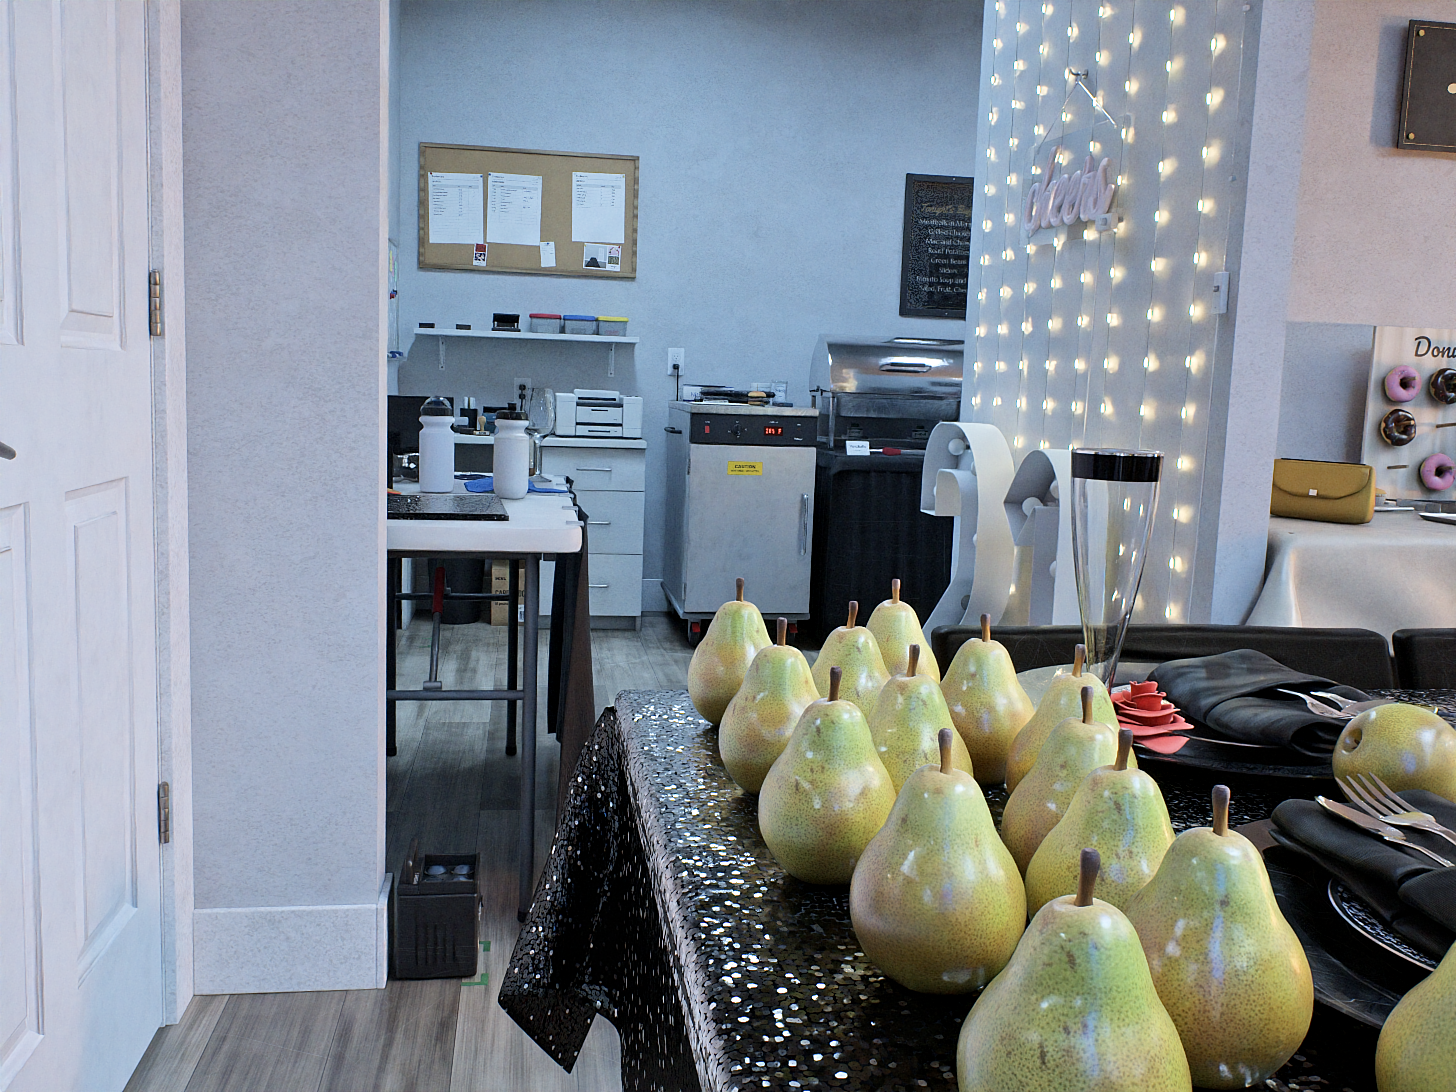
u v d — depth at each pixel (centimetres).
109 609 166.2
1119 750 55.7
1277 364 236.0
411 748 342.1
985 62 365.5
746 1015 52.2
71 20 148.8
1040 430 321.8
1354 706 92.0
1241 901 46.3
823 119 543.3
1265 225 232.2
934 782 53.7
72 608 154.0
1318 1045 51.4
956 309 561.9
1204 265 245.0
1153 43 266.7
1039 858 56.5
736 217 543.0
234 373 194.3
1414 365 311.1
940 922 51.8
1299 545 237.8
